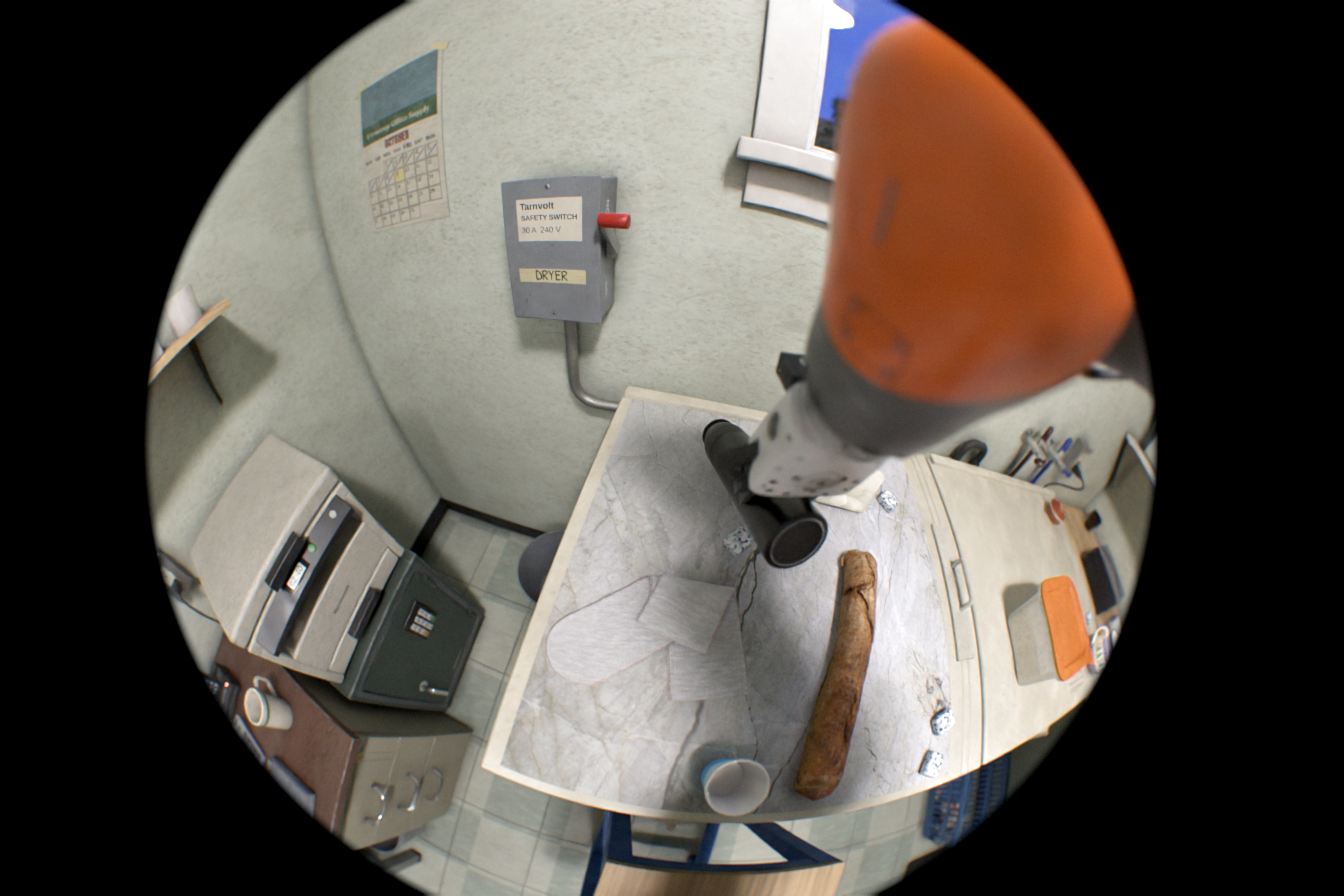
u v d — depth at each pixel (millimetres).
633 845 553
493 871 365
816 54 193
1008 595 334
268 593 276
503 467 1071
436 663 780
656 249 499
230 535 279
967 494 508
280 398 526
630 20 204
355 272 593
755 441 255
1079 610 184
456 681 885
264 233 309
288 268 434
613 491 478
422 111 308
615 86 299
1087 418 372
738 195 405
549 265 463
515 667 297
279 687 261
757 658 321
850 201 77
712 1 162
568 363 660
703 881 166
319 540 408
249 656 262
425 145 366
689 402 614
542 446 938
